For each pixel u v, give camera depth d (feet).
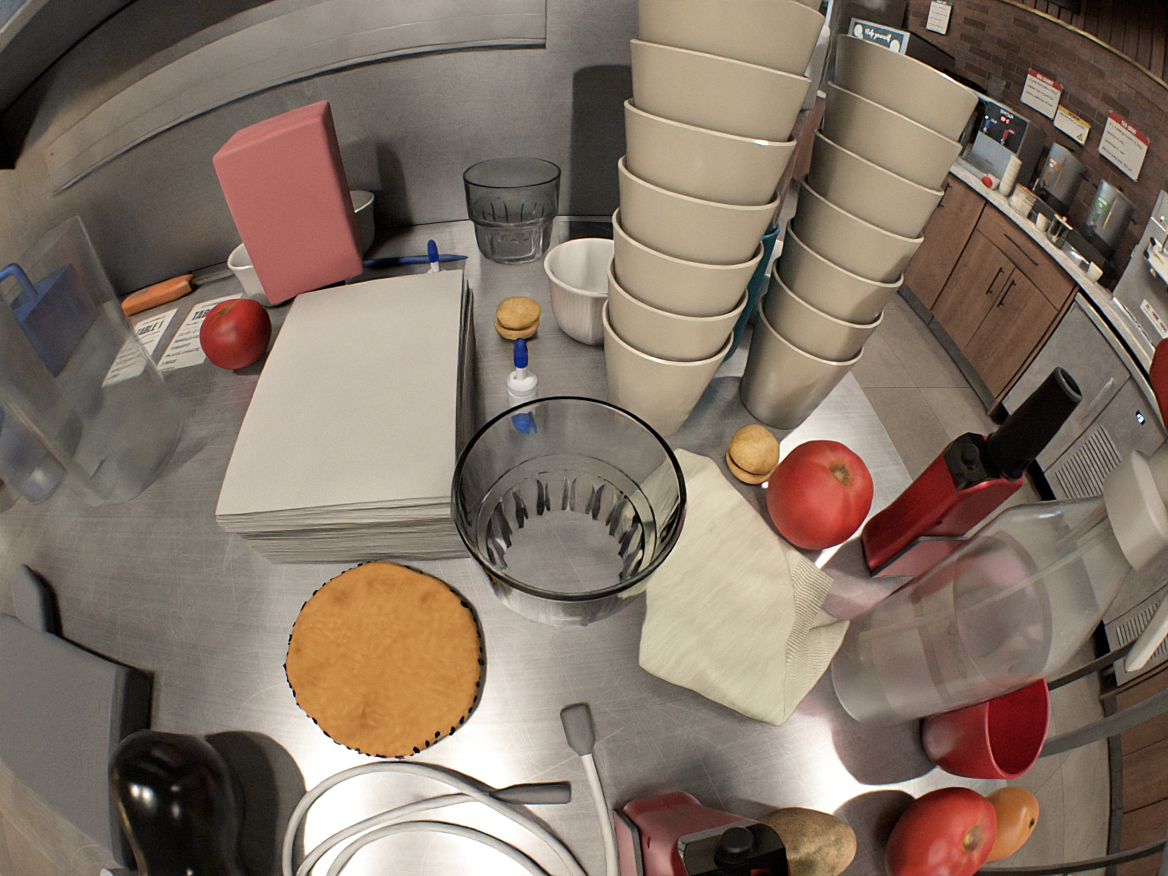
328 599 0.654
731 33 0.336
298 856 0.433
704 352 0.741
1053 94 2.858
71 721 0.391
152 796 0.287
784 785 0.547
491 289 1.266
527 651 0.691
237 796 0.408
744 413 1.016
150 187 1.065
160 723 0.512
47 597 0.554
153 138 0.919
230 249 1.409
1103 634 2.883
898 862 0.353
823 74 7.429
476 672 0.624
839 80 0.461
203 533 0.764
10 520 0.669
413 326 0.846
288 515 0.608
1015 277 4.239
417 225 1.531
